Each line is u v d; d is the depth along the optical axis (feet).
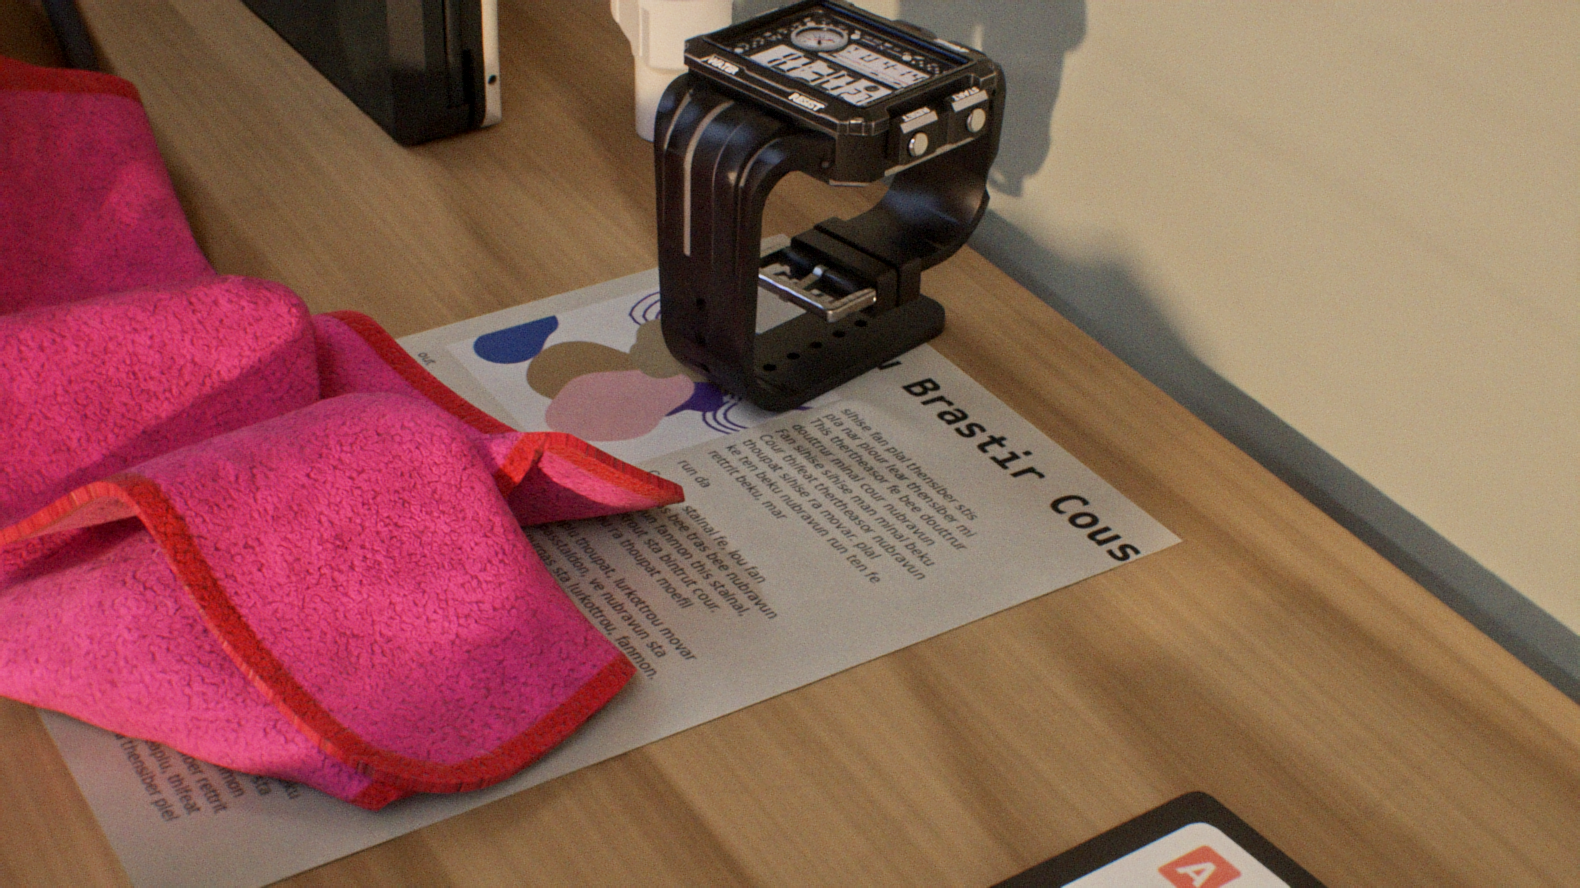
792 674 1.187
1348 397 1.364
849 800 1.109
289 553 1.119
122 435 1.234
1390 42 1.256
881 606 1.236
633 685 1.176
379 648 1.121
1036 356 1.459
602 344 1.456
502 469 1.186
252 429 1.148
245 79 1.779
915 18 1.667
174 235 1.474
